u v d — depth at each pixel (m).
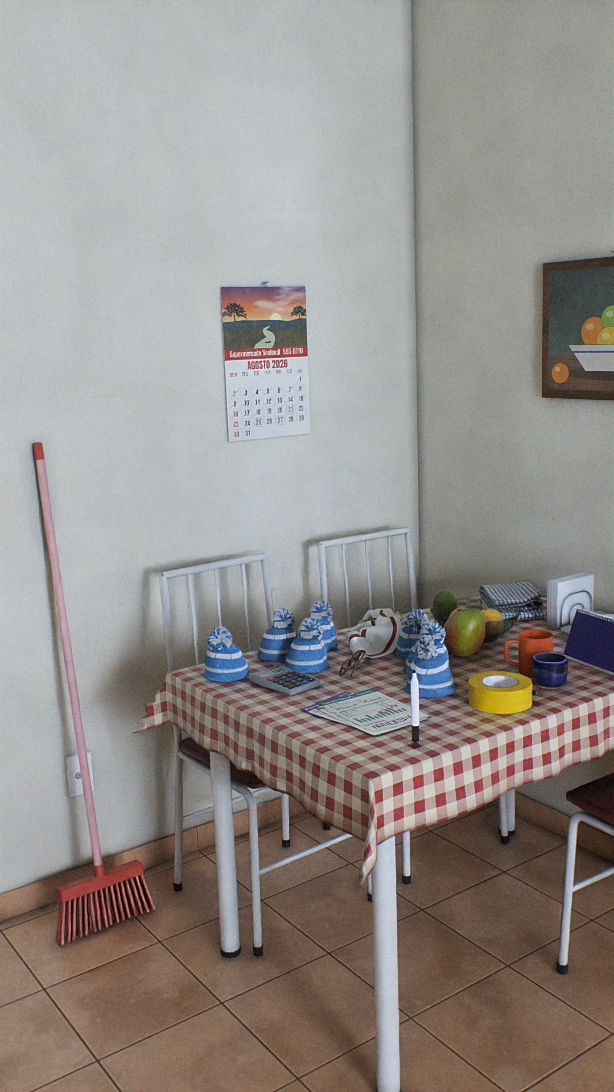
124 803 3.018
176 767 2.863
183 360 2.923
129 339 2.818
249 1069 2.228
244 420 3.063
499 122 2.984
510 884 2.925
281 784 2.123
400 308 3.357
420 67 3.214
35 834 2.865
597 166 2.730
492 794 2.056
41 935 2.759
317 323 3.174
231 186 2.933
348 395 3.284
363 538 3.210
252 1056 2.268
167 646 2.818
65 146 2.639
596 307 2.775
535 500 3.082
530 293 2.982
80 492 2.798
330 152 3.112
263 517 3.160
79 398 2.758
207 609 3.089
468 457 3.291
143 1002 2.466
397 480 3.455
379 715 2.169
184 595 3.036
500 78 2.958
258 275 3.027
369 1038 2.312
